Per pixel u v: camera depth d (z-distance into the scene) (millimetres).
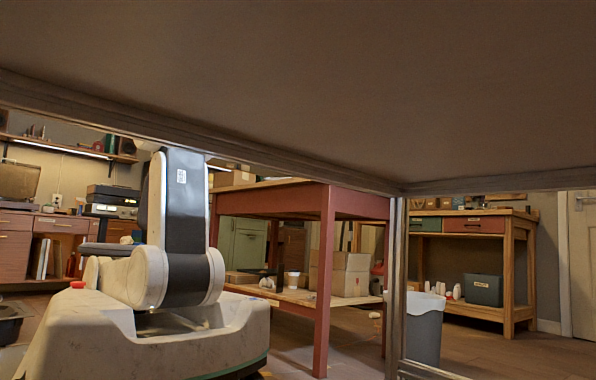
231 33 372
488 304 2636
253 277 2161
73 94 550
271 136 721
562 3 305
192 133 681
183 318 1108
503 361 1936
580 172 813
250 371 959
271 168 829
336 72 440
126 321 808
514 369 1816
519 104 499
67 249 3370
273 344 1963
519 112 526
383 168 944
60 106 538
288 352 1838
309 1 315
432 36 355
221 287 946
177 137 655
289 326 2404
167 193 921
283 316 2714
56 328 710
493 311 2559
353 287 1860
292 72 447
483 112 535
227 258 3884
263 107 569
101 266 1098
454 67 411
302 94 510
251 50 402
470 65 404
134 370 747
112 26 374
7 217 2755
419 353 1524
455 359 1911
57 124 3374
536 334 2698
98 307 818
